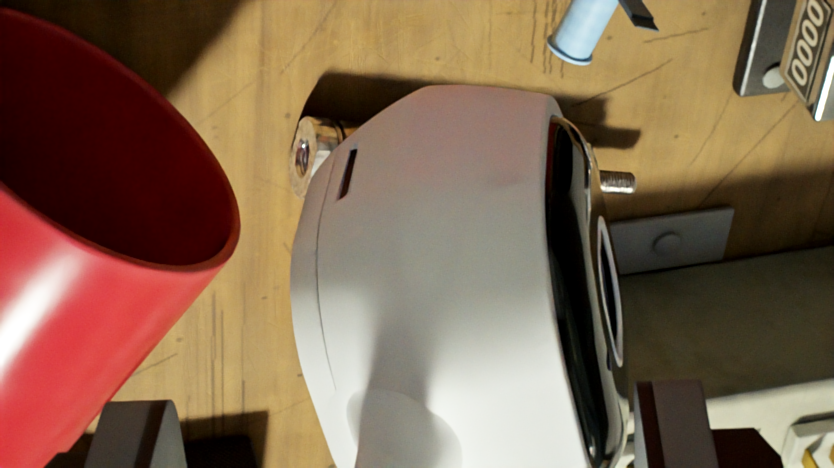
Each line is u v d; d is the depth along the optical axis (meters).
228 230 0.380
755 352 0.480
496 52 0.436
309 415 0.507
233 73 0.418
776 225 0.509
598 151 0.469
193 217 0.397
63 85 0.402
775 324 0.489
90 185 0.413
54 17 0.394
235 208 0.386
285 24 0.413
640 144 0.472
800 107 0.479
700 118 0.471
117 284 0.343
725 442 0.173
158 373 0.479
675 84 0.460
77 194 0.414
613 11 0.403
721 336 0.484
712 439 0.167
